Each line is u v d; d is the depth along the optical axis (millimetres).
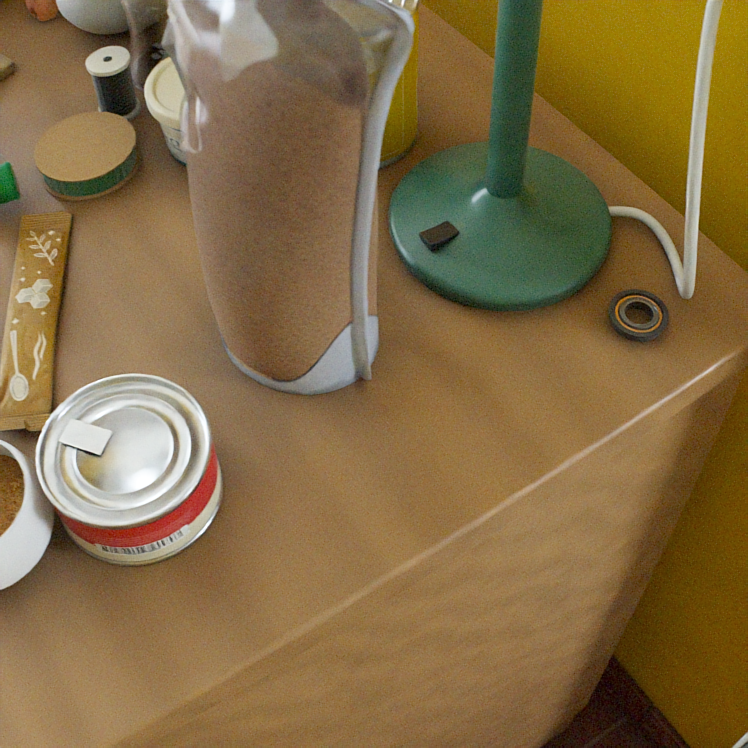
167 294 598
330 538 505
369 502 516
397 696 677
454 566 562
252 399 554
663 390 551
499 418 543
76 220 636
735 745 1024
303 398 553
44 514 483
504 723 949
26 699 457
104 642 474
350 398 553
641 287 594
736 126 613
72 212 640
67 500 476
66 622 480
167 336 580
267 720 567
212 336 579
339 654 556
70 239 627
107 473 484
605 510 654
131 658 470
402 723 735
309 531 507
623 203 634
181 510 477
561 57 733
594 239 596
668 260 606
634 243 614
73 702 457
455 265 584
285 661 491
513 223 590
